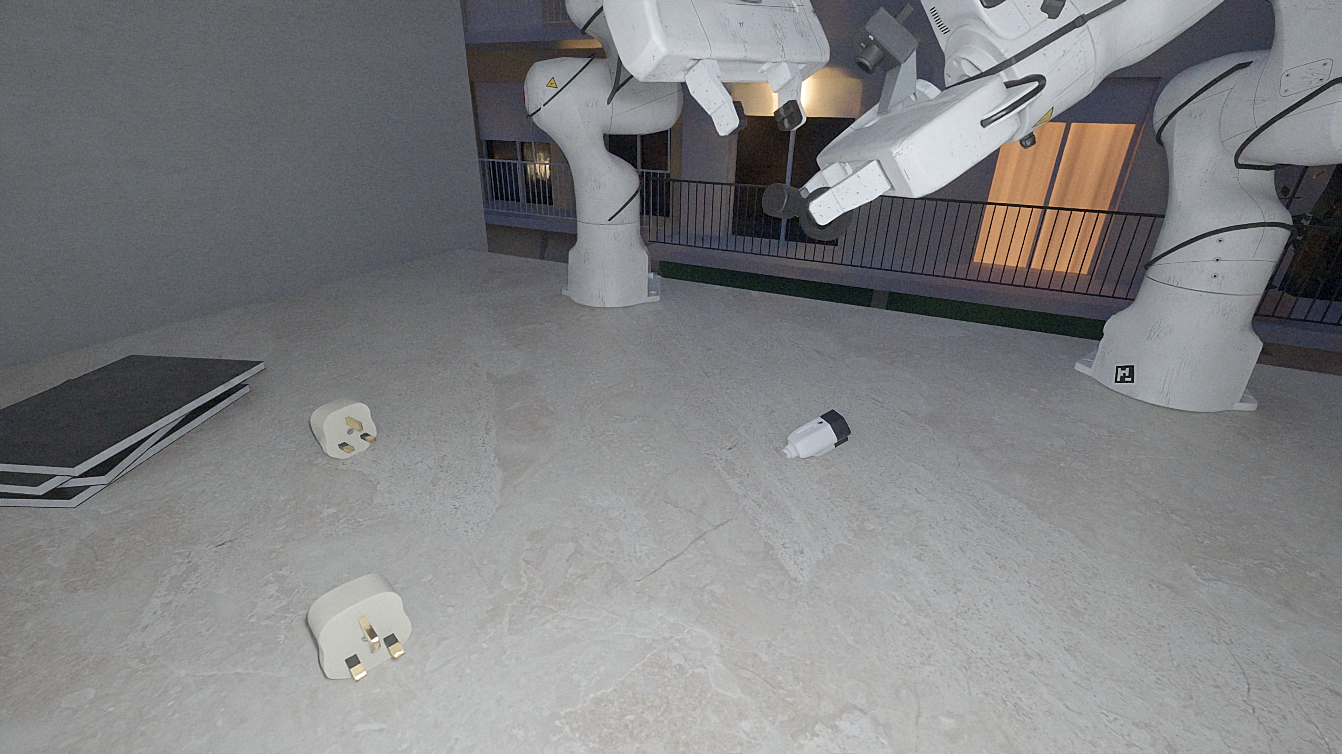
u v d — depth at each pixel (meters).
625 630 0.393
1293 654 0.385
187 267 1.346
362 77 1.631
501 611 0.406
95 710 0.335
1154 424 0.669
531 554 0.458
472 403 0.686
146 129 1.230
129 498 0.513
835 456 0.595
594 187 0.950
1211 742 0.329
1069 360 0.839
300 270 1.583
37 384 0.712
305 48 1.481
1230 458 0.605
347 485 0.536
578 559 0.454
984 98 0.323
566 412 0.670
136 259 1.259
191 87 1.285
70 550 0.453
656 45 0.370
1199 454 0.611
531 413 0.667
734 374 0.774
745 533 0.485
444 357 0.809
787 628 0.397
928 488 0.547
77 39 1.111
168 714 0.334
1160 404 0.709
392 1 1.666
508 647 0.379
